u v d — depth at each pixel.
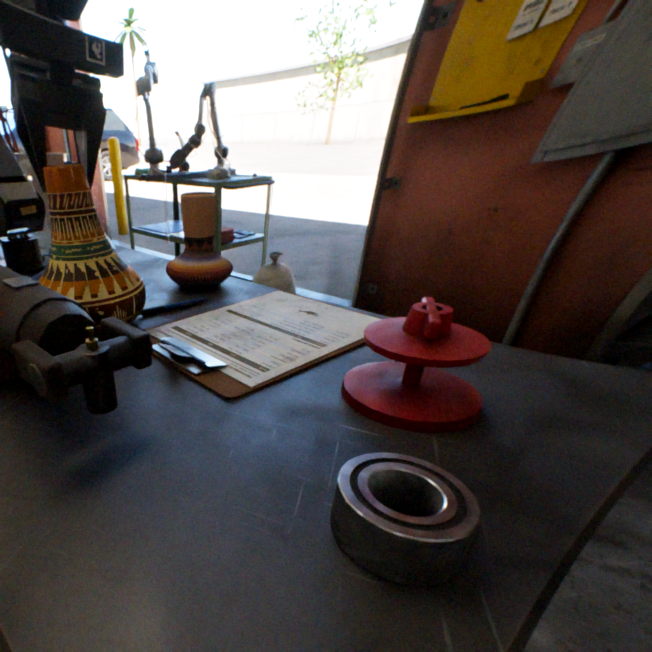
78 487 0.348
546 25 2.114
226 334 0.600
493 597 0.264
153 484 0.348
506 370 0.499
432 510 0.291
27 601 0.265
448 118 2.368
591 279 2.199
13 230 0.782
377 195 2.615
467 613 0.255
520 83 2.176
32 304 0.373
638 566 1.377
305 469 0.360
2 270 0.462
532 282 2.284
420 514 0.304
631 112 1.935
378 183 2.579
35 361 0.323
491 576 0.275
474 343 0.395
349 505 0.273
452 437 0.395
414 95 2.442
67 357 0.334
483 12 2.218
